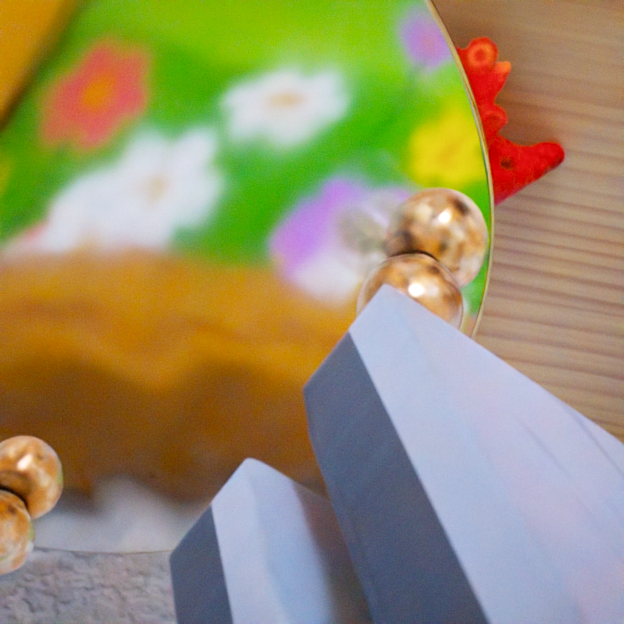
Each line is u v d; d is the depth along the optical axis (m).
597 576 0.055
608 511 0.068
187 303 0.206
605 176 0.430
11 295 0.214
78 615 0.450
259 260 0.199
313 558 0.077
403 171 0.183
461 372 0.074
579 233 0.444
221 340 0.208
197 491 0.226
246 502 0.079
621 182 0.431
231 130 0.187
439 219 0.186
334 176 0.187
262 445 0.217
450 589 0.056
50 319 0.214
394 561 0.062
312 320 0.202
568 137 0.425
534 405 0.080
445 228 0.187
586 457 0.077
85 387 0.220
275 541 0.075
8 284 0.213
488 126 0.400
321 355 0.205
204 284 0.204
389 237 0.190
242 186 0.192
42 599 0.453
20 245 0.208
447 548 0.059
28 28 0.186
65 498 0.234
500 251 0.454
